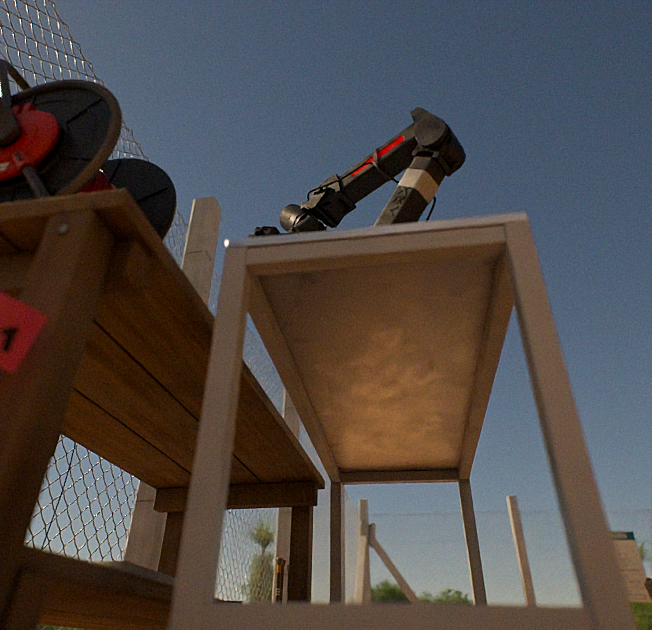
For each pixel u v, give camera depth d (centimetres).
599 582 47.4
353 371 105.7
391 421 127.3
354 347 97.6
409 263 76.8
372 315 88.5
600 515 50.1
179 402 108.5
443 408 120.3
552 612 46.9
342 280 80.5
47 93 93.3
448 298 84.1
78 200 63.1
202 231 268.6
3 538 45.2
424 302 85.1
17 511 46.8
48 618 93.4
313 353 99.7
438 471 157.7
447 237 69.9
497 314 82.3
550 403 56.2
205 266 258.9
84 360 93.1
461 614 47.7
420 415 123.9
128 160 105.7
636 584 693.7
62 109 89.5
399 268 77.8
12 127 81.5
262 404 108.3
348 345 97.0
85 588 59.2
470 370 104.6
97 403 108.6
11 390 50.1
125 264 63.7
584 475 52.1
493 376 100.0
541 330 60.7
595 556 48.4
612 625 45.7
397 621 48.1
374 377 107.8
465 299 84.3
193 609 50.9
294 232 110.6
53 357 52.7
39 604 48.2
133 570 84.5
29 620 47.0
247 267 73.5
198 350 89.7
